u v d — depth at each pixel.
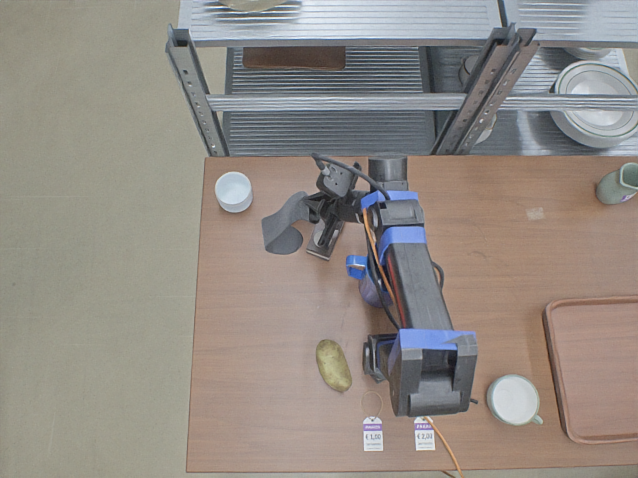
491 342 0.935
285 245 0.993
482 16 0.832
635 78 2.010
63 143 1.919
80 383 1.634
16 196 1.849
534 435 0.882
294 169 1.050
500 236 1.002
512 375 0.856
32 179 1.871
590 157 1.058
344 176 0.740
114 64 2.035
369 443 0.879
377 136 1.267
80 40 2.076
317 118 1.286
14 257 1.773
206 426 0.889
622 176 1.001
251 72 1.333
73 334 1.685
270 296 0.964
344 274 0.978
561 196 1.029
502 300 0.960
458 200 1.027
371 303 0.932
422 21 0.828
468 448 0.876
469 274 0.977
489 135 1.268
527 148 1.256
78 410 1.606
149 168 1.883
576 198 1.028
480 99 0.923
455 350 0.535
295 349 0.932
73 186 1.861
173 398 1.619
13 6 2.140
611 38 0.818
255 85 1.319
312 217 0.916
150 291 1.732
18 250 1.781
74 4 2.139
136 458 1.560
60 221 1.816
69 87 2.001
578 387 0.901
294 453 0.875
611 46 0.831
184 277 1.748
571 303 0.935
